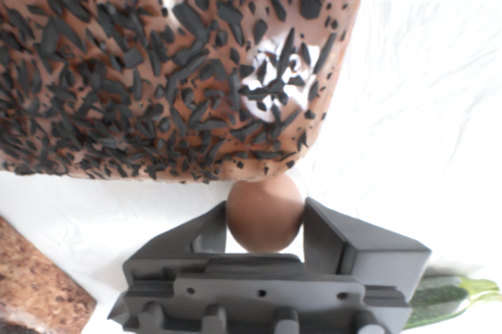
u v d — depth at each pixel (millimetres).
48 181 169
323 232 96
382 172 126
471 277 171
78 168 80
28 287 218
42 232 215
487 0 79
